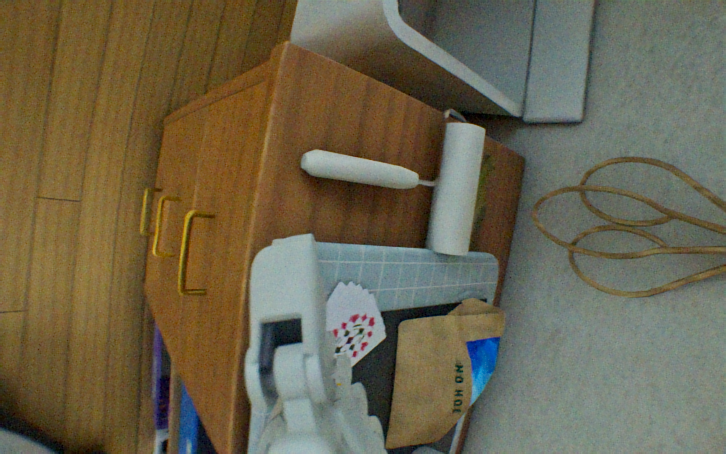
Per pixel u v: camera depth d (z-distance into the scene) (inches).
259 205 12.27
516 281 24.89
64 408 31.52
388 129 15.68
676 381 17.00
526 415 23.01
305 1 21.60
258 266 3.73
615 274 19.89
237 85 16.82
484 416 25.42
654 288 17.00
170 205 25.46
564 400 21.25
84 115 29.40
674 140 17.98
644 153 19.11
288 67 12.09
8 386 28.60
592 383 20.12
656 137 18.66
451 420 17.01
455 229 16.86
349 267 13.76
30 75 26.48
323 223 14.19
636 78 19.59
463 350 17.24
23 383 29.21
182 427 24.51
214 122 18.65
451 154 16.78
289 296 3.41
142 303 35.50
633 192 17.90
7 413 26.97
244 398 12.90
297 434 2.81
